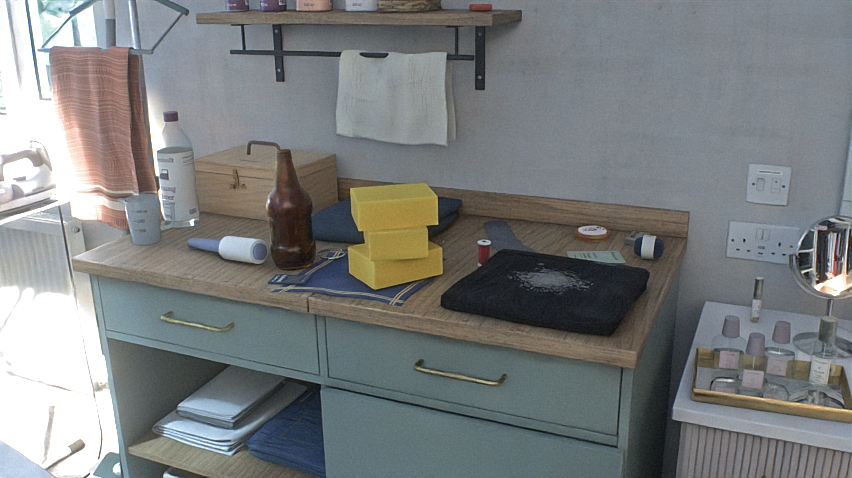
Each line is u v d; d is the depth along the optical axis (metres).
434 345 1.460
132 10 2.112
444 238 1.815
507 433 1.426
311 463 1.778
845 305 1.719
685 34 1.696
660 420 1.807
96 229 2.585
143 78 2.171
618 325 1.339
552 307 1.352
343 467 1.609
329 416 1.584
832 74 1.602
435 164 2.024
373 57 1.839
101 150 2.054
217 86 2.228
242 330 1.640
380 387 1.543
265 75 2.153
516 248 1.708
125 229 2.119
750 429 1.325
